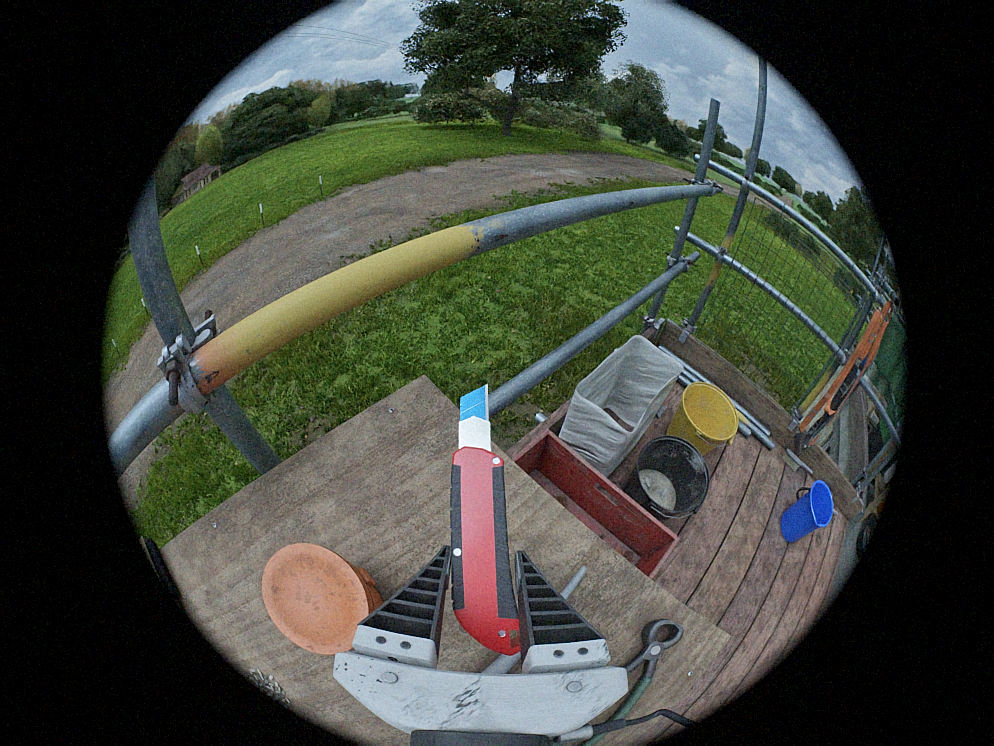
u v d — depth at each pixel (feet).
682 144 105.892
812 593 2.348
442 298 19.974
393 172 41.790
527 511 1.205
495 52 47.932
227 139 98.462
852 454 4.408
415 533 1.102
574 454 3.493
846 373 2.830
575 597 0.970
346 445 1.316
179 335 0.687
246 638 0.574
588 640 0.363
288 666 0.566
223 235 28.877
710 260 29.885
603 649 0.317
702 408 4.690
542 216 1.587
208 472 10.401
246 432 1.192
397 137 78.290
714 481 4.248
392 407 1.478
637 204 2.201
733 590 2.961
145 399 0.572
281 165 63.875
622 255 26.887
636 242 29.269
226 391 1.054
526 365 16.982
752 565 3.179
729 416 4.222
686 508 3.341
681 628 0.776
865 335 2.328
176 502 8.503
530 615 0.399
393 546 1.054
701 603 2.923
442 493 1.227
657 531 2.983
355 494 1.173
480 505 0.588
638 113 113.927
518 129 99.709
